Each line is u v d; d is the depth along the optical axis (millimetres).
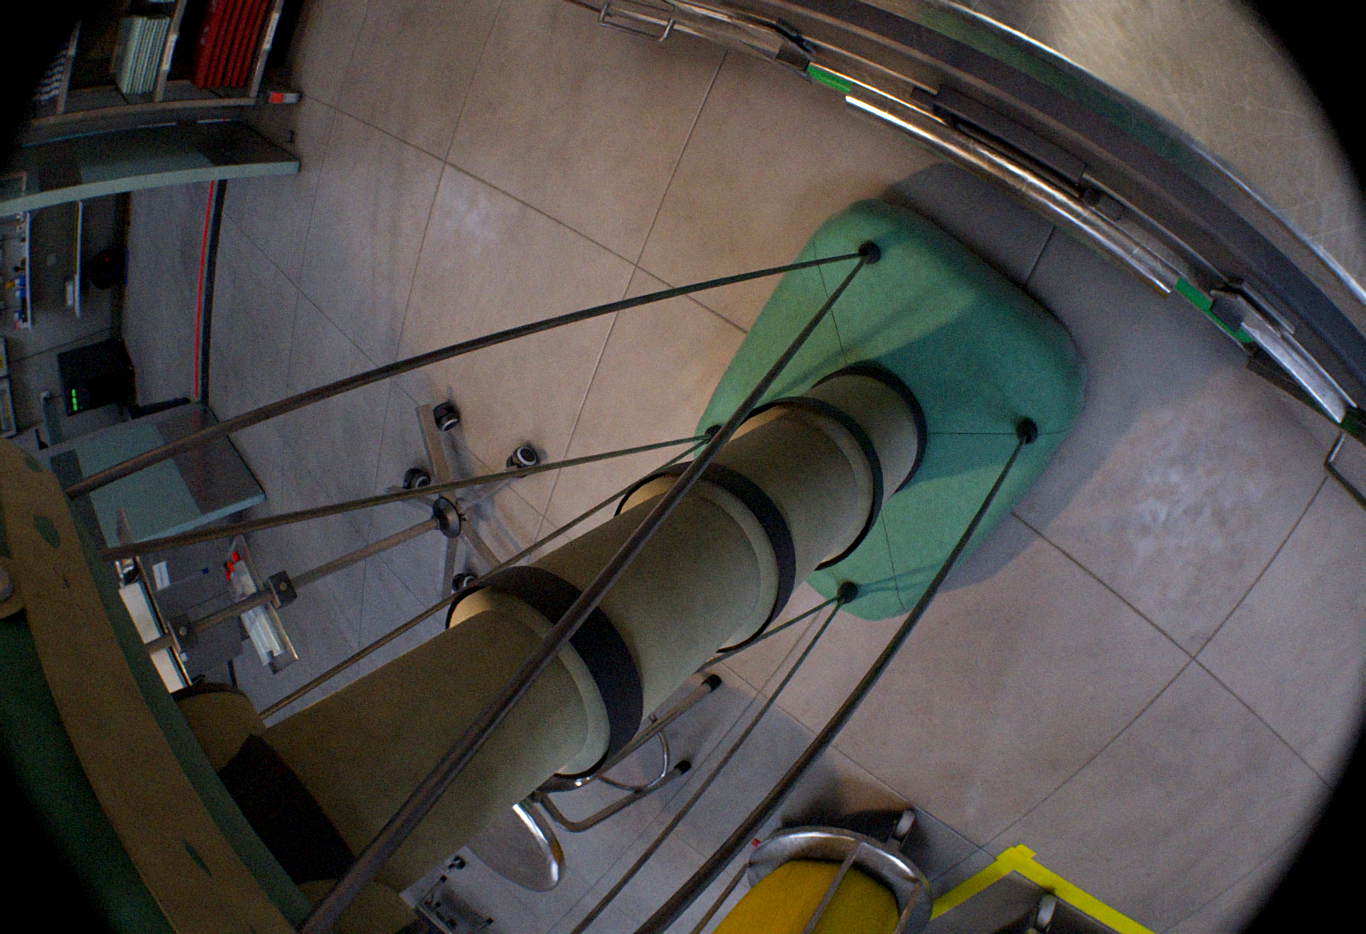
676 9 524
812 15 325
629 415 1288
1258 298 257
